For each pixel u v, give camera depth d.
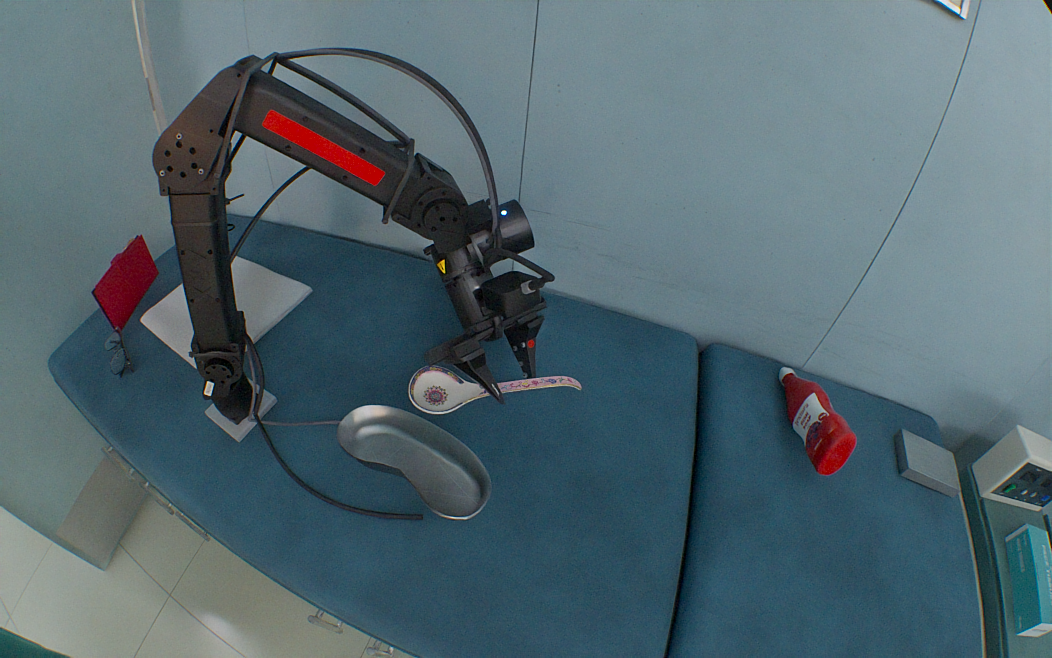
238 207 0.926
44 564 0.692
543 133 0.593
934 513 0.447
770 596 0.389
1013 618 0.272
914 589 0.363
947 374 0.562
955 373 0.552
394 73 0.588
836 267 0.553
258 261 0.766
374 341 0.636
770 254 0.589
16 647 0.257
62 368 0.506
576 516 0.465
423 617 0.368
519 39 0.502
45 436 0.609
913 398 0.631
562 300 0.743
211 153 0.264
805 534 0.445
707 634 0.362
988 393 0.532
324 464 0.480
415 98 0.611
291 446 0.491
